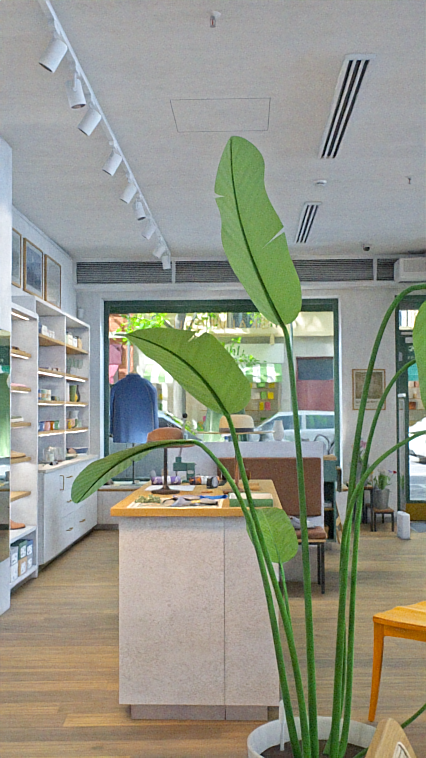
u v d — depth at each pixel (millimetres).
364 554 8123
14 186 7148
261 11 4039
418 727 3680
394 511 10450
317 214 8107
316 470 6810
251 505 2222
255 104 5263
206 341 1981
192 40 4352
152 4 3965
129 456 2663
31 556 6983
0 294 5798
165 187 7200
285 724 2608
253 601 3774
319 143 6035
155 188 7231
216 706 3782
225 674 3767
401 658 4706
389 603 6052
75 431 9241
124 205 7822
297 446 2370
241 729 3666
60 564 7659
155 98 5155
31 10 4019
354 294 10574
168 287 10416
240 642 3770
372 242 9589
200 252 10147
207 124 5626
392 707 3929
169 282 10433
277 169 6679
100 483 2788
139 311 11289
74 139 5923
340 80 4824
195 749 3451
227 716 3778
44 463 8165
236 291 10639
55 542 7693
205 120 5548
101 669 4529
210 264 10660
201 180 6987
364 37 4325
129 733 3625
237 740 3543
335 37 4324
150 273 10451
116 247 9816
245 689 3761
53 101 5197
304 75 4812
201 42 4376
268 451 6877
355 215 8262
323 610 5848
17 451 7101
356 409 10489
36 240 8673
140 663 3785
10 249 6051
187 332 1930
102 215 8216
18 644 5024
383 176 6892
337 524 8893
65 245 9685
